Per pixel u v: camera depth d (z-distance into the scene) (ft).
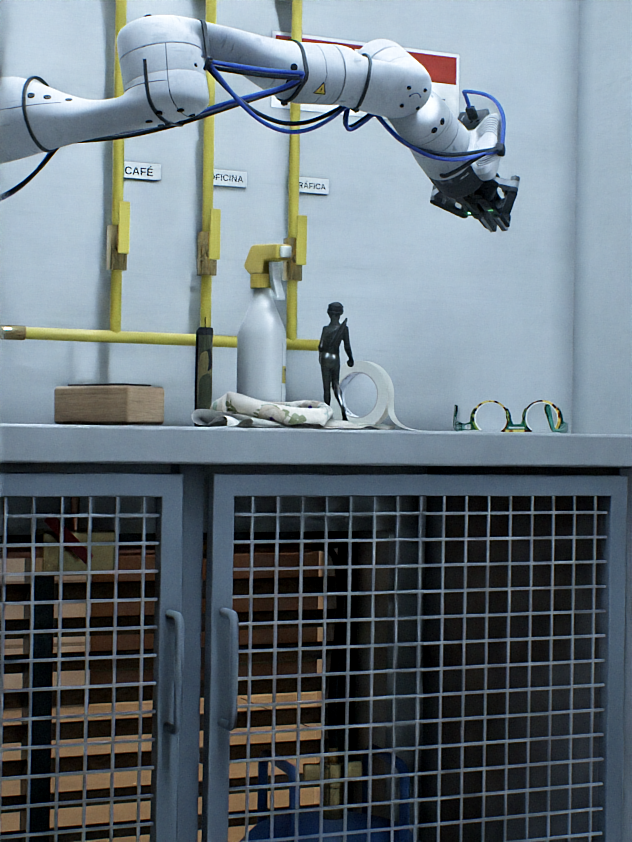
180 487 5.699
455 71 8.103
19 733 7.609
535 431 8.313
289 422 5.986
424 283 8.043
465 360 8.141
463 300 8.135
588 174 8.304
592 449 6.384
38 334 7.021
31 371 7.219
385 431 6.009
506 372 8.240
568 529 6.884
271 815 5.879
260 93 5.997
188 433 5.683
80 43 7.309
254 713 8.058
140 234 7.429
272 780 5.880
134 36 5.717
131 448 5.596
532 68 8.299
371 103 6.272
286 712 8.139
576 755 6.800
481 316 8.179
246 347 6.864
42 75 7.237
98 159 7.345
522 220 8.277
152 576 17.531
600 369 8.174
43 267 7.241
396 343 7.979
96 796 7.760
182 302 7.514
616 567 6.465
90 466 7.334
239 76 7.629
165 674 5.678
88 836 7.791
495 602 7.417
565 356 8.387
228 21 7.605
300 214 7.762
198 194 7.546
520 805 7.192
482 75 8.177
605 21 8.192
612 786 6.459
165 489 5.676
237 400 6.091
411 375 8.014
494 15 8.205
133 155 7.414
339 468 7.852
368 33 7.910
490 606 7.457
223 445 5.737
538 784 7.062
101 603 17.295
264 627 8.190
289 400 7.741
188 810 5.791
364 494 5.999
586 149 8.324
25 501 7.210
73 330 7.094
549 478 6.333
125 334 7.187
